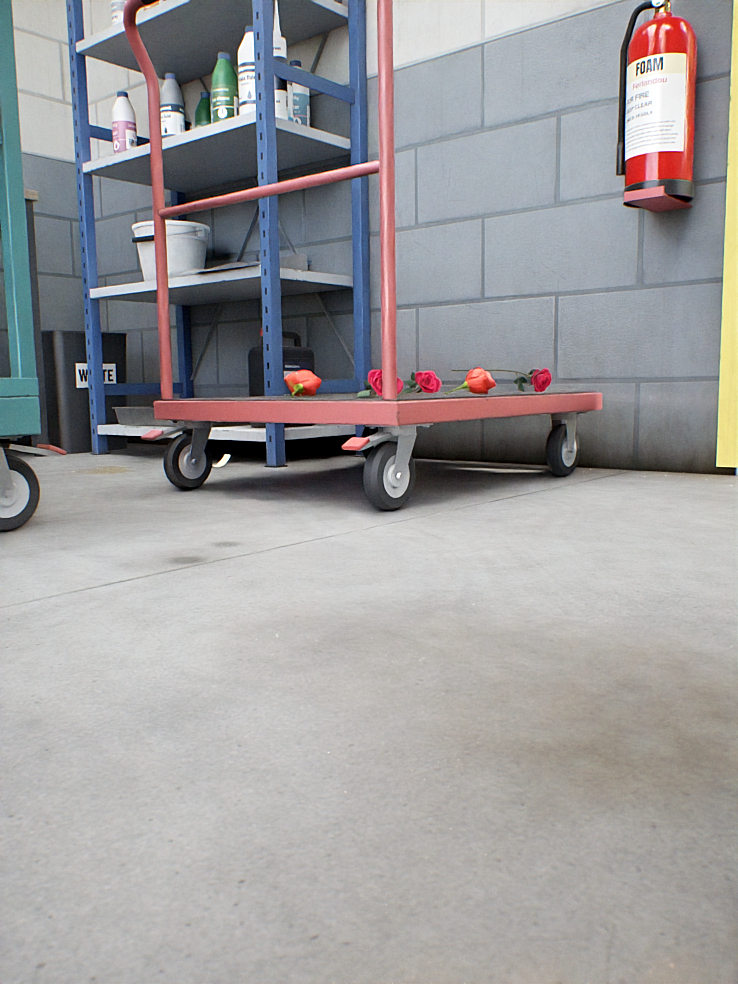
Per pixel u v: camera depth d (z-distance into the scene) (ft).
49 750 1.808
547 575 3.349
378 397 5.546
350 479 6.786
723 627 2.618
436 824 1.480
